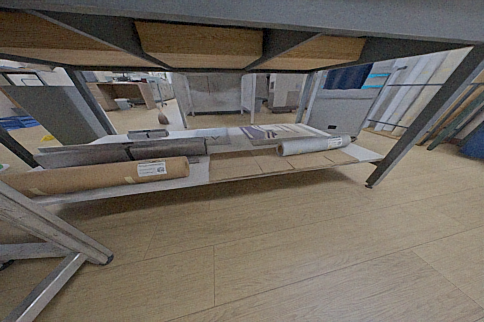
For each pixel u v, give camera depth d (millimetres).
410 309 379
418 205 710
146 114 3262
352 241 546
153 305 389
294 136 1048
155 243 544
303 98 1322
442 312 373
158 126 2223
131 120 2657
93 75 3498
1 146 1485
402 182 881
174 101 6457
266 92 3229
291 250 518
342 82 1001
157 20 580
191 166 675
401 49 621
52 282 335
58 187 458
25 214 294
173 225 615
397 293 408
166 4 237
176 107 4421
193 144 728
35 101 1006
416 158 1174
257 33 611
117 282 436
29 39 488
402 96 1570
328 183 877
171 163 525
